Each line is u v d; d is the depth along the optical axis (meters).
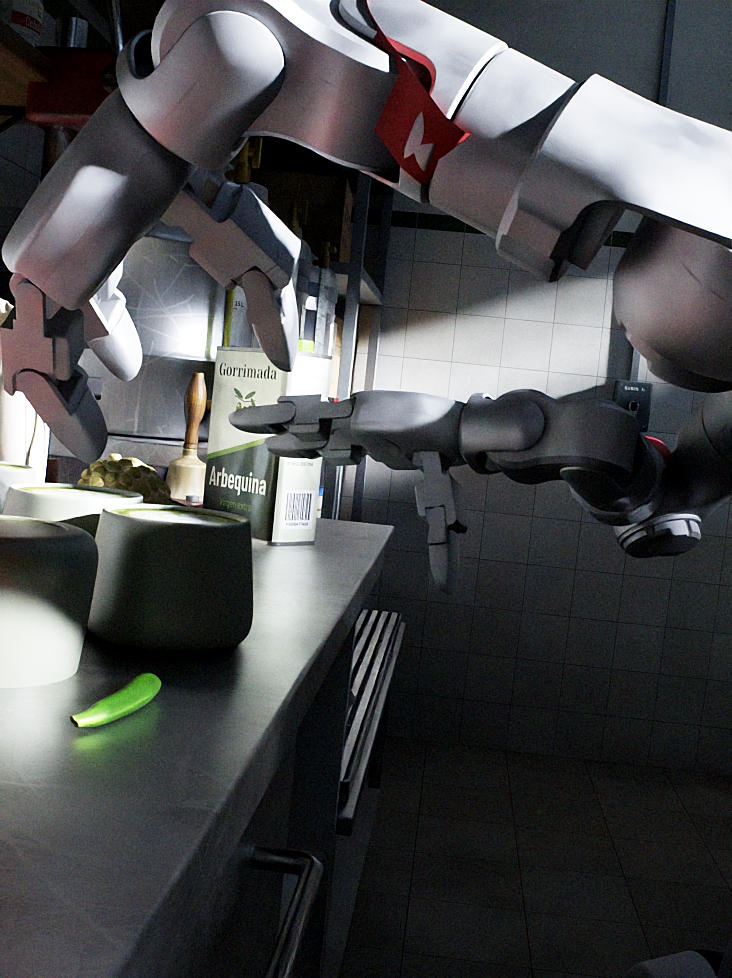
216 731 0.453
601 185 0.327
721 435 0.717
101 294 0.482
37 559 0.478
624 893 2.436
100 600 0.576
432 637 3.443
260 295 0.432
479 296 3.361
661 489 0.772
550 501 3.381
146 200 0.388
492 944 2.140
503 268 3.348
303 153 2.874
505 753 3.413
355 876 2.130
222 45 0.344
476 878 2.451
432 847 2.608
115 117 0.377
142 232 0.399
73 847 0.324
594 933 2.224
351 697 1.765
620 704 3.400
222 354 1.086
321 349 2.323
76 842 0.328
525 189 0.338
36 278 0.402
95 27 1.859
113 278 0.481
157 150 0.379
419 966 2.026
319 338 2.311
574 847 2.687
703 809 3.045
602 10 3.270
